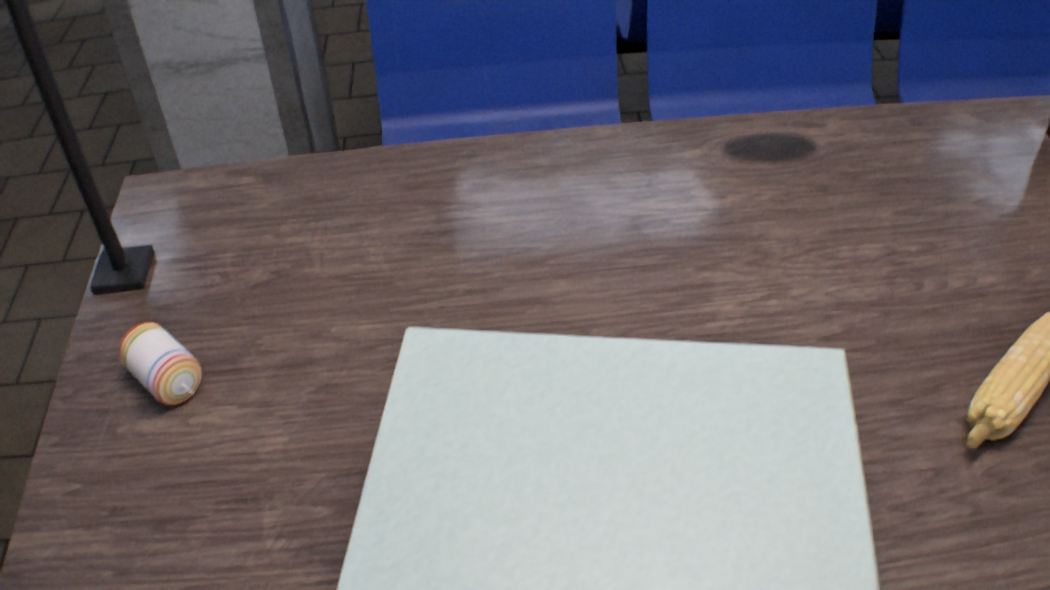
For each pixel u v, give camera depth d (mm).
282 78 1606
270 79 1607
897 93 2575
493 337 654
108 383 839
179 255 967
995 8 1705
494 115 1737
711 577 513
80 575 691
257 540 714
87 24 3143
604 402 608
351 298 908
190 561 701
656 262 927
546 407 607
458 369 634
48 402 1864
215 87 1606
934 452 746
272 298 913
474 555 530
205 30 1527
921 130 1078
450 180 1037
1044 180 1003
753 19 1692
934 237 939
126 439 790
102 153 2528
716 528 536
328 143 1932
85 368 853
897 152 1047
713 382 616
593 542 533
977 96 1765
